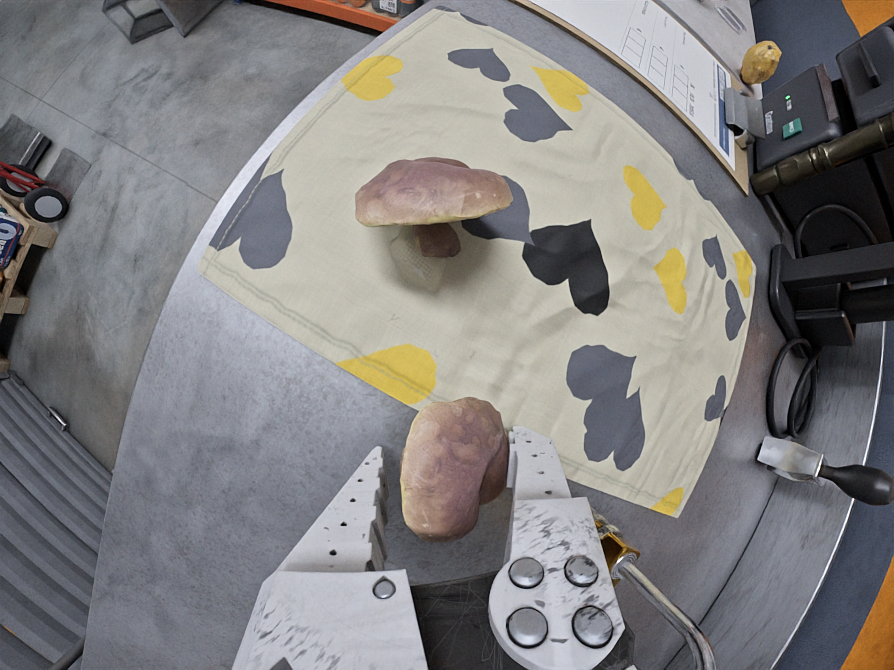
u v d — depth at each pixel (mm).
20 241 589
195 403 100
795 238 152
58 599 326
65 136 726
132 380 829
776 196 164
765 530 153
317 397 109
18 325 688
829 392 150
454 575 115
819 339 145
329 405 110
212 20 860
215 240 102
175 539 94
